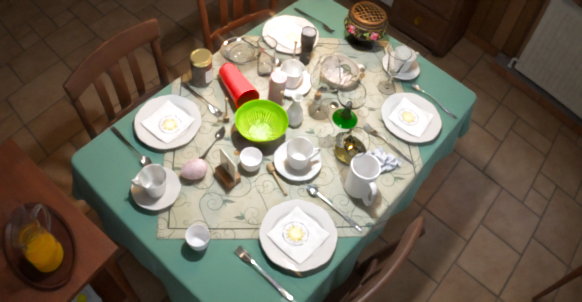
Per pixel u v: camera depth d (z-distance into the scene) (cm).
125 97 159.6
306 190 136.2
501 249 214.1
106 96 150.7
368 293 104.1
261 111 146.7
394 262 110.0
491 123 260.0
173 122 144.2
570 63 240.9
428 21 268.5
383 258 137.5
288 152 138.0
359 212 133.8
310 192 135.5
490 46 291.3
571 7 227.2
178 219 126.9
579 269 166.7
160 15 284.4
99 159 135.0
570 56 238.7
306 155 139.7
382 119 154.2
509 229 220.9
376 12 168.4
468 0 251.2
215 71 159.1
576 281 206.2
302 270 120.1
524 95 277.5
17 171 134.4
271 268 121.9
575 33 227.2
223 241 124.8
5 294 111.7
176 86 153.7
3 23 272.0
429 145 150.3
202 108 149.4
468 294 199.6
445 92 164.9
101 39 268.3
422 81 166.7
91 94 243.2
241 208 130.9
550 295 201.2
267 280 119.9
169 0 293.3
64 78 248.1
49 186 133.0
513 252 213.6
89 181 130.5
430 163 157.1
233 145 142.6
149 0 292.0
